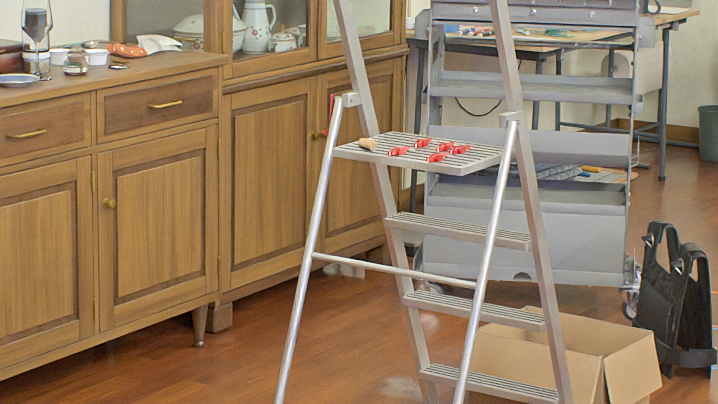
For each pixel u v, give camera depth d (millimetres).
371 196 6191
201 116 5169
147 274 5062
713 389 5110
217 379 5109
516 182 6036
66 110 4667
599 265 5706
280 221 5736
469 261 5767
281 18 6284
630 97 5563
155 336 5495
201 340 5387
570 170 7280
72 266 4790
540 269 4127
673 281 5177
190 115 5119
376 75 6103
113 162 4863
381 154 3937
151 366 5211
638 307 5451
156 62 5046
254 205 5600
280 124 5659
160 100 4993
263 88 5549
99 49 5025
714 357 5151
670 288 5207
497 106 7772
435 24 5658
